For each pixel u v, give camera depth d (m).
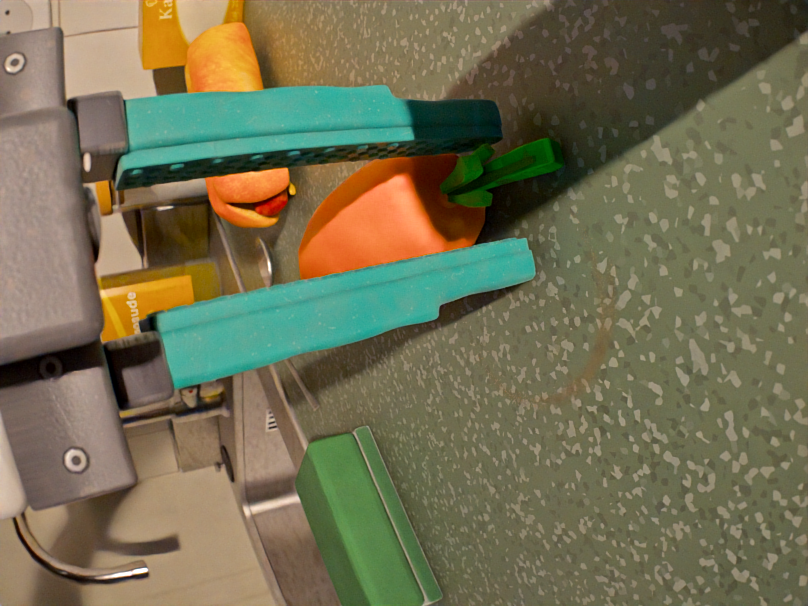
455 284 0.135
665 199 0.116
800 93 0.081
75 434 0.080
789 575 0.093
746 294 0.101
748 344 0.102
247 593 0.878
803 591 0.089
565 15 0.129
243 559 0.922
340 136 0.122
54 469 0.077
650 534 0.132
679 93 0.106
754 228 0.097
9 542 0.810
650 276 0.123
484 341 0.189
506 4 0.147
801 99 0.081
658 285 0.122
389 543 0.262
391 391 0.264
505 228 0.169
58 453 0.078
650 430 0.130
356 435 0.294
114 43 0.462
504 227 0.169
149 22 0.364
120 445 0.084
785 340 0.094
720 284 0.106
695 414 0.117
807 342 0.089
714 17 0.093
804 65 0.078
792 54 0.080
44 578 0.787
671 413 0.123
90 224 0.067
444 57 0.180
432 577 0.256
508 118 0.158
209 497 0.994
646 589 0.134
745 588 0.104
